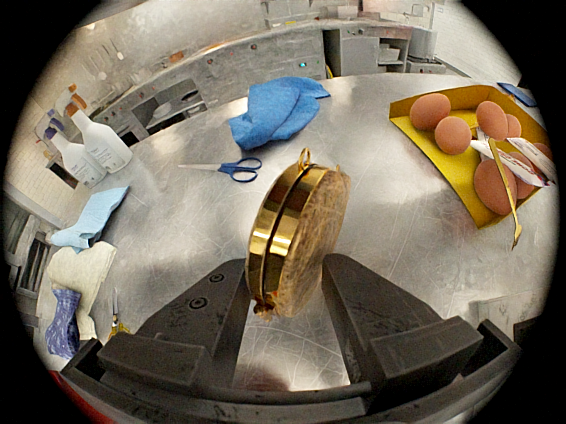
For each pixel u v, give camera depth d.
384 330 0.050
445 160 0.219
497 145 0.213
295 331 0.163
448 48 1.995
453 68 2.151
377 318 0.056
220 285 0.085
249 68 1.405
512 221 0.151
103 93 1.585
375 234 0.195
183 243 0.240
